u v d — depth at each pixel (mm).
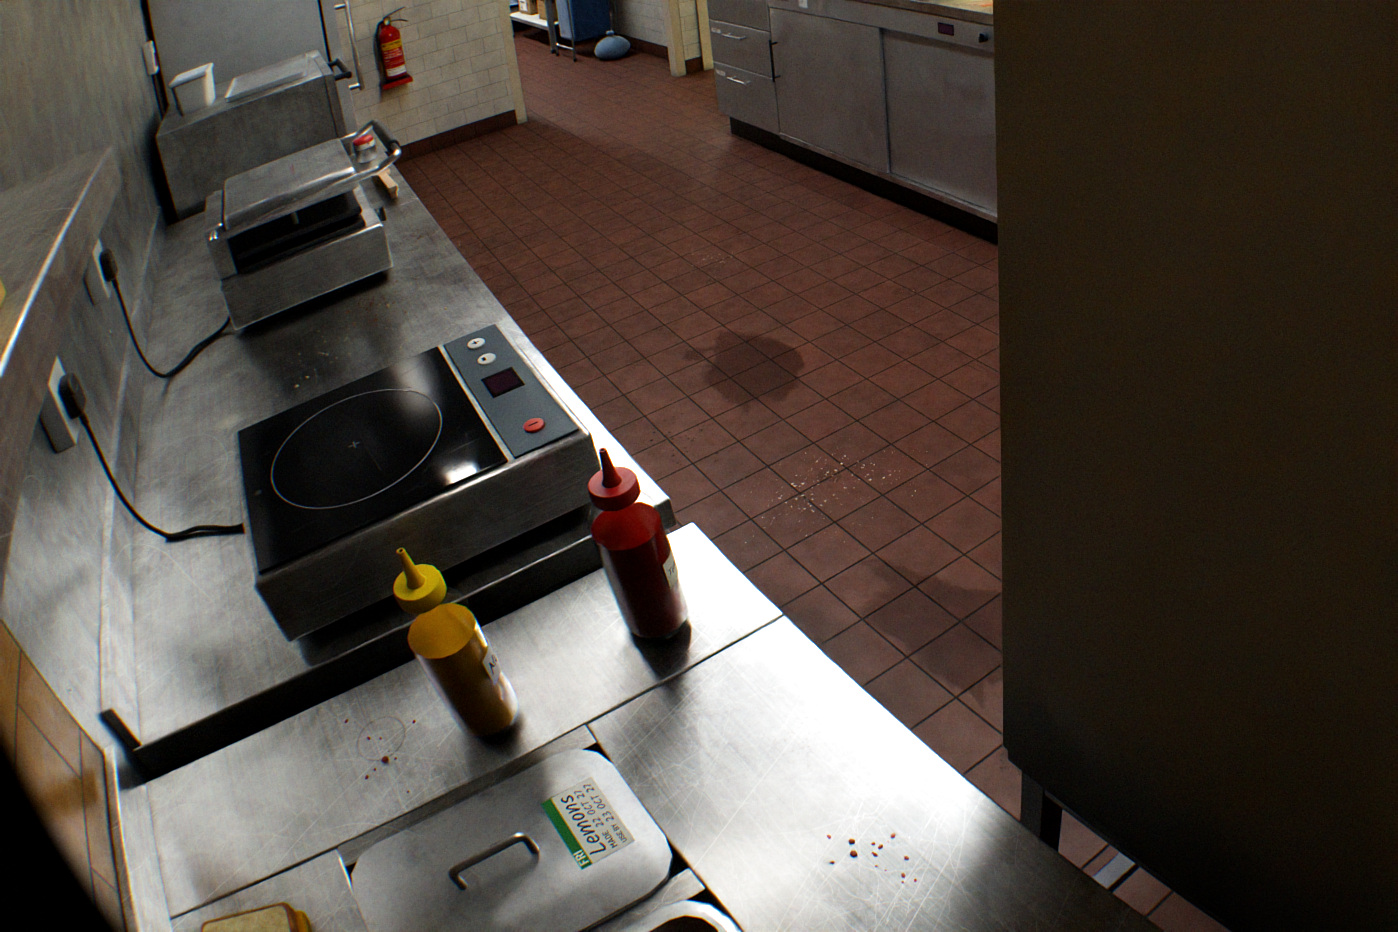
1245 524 513
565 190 4319
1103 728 700
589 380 2829
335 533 754
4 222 311
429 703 699
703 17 6053
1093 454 595
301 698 707
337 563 746
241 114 1953
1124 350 543
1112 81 481
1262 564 512
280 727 640
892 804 644
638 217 3973
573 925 521
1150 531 578
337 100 2153
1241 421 492
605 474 725
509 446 892
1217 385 497
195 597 767
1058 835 935
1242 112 427
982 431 2568
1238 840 615
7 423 174
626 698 730
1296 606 501
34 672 436
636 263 3566
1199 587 560
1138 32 457
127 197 1454
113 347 1072
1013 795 1553
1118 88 479
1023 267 585
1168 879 722
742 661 775
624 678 750
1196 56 436
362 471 843
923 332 3045
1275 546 500
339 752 631
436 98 4965
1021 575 709
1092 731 714
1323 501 464
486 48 5089
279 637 740
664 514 977
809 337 3036
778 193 4141
